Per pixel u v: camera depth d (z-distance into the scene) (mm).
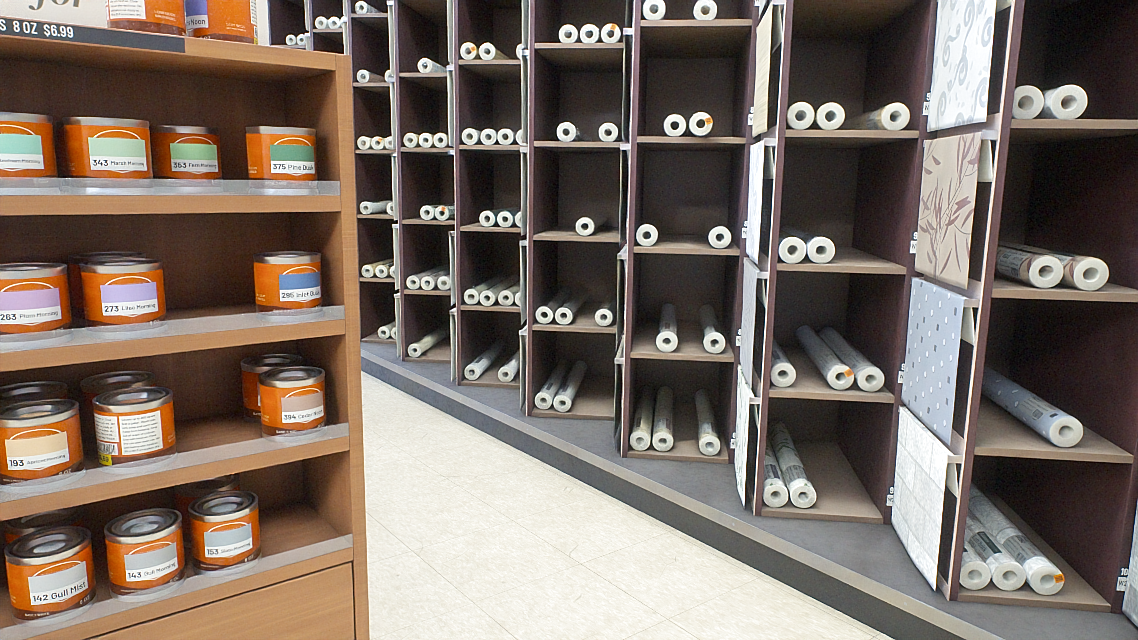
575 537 2070
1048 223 1834
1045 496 1797
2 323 721
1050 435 1501
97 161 749
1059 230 1781
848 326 2349
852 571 1667
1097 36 1651
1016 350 1976
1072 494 1679
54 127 856
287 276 875
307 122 944
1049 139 1713
